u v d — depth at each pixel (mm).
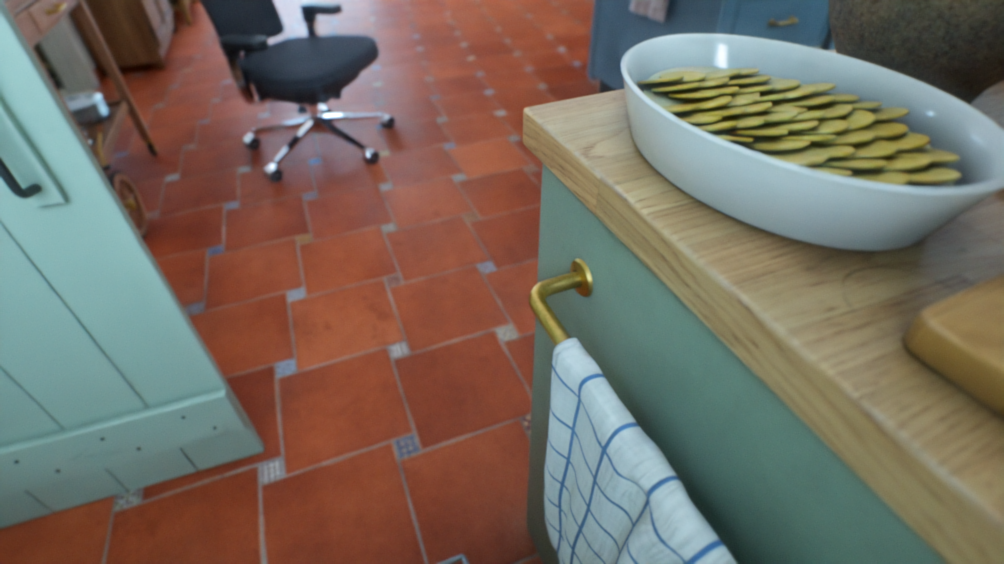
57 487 1086
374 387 1379
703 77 431
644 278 398
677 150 352
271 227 1988
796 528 311
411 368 1425
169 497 1161
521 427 1269
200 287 1725
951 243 317
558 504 558
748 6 1969
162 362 972
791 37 2133
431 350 1473
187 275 1777
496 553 1045
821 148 334
